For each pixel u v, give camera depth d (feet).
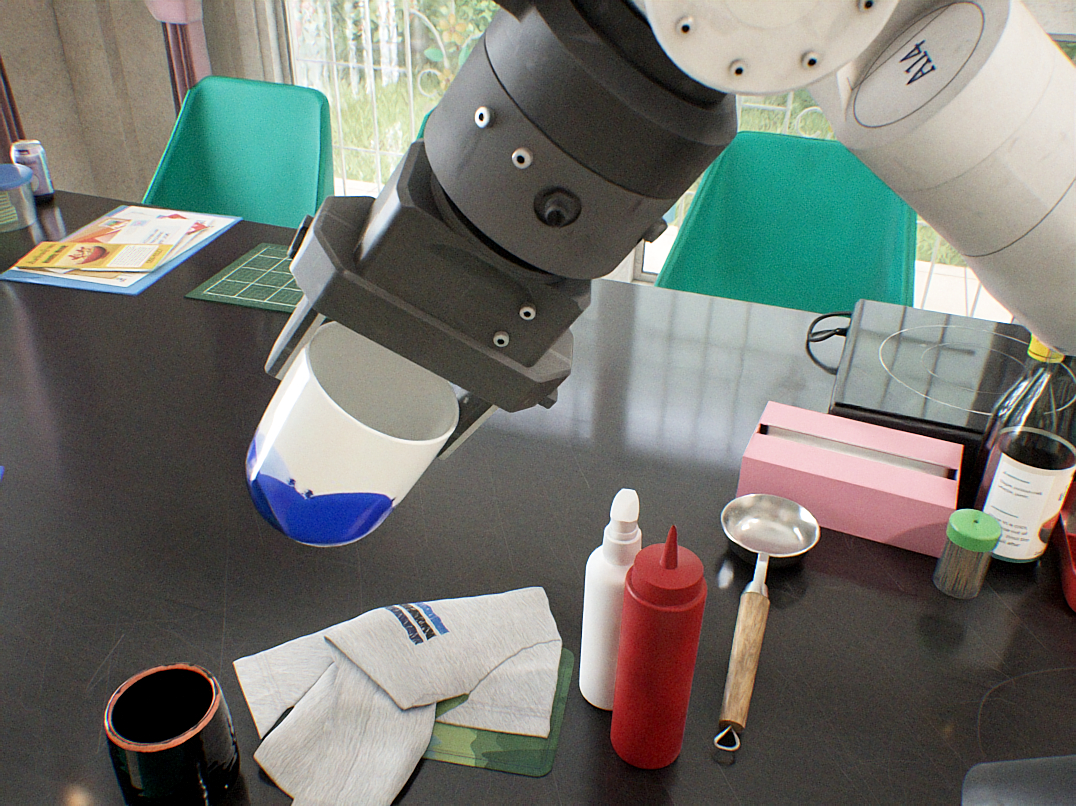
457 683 2.483
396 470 1.300
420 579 2.862
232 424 3.582
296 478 1.304
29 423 3.567
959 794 2.249
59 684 2.494
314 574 2.874
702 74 0.826
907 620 2.744
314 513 1.330
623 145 0.944
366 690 2.394
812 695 2.500
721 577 2.890
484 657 2.555
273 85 6.725
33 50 9.569
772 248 5.997
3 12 9.168
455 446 1.423
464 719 2.403
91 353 4.041
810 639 2.674
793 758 2.330
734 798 2.231
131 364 3.965
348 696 2.371
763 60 0.813
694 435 3.565
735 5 0.782
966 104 0.930
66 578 2.842
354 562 2.923
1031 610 2.787
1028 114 0.945
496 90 0.972
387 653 2.486
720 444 3.515
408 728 2.328
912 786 2.266
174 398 3.737
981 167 0.973
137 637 2.641
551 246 1.036
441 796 2.224
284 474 1.311
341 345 1.418
